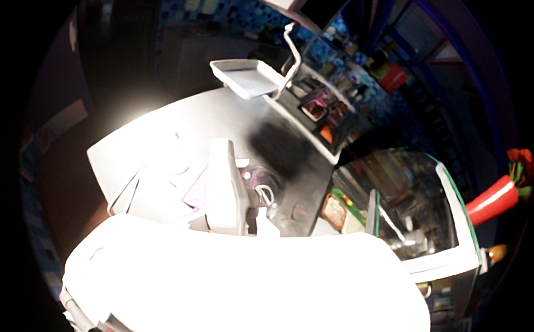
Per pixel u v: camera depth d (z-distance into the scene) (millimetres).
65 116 482
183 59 1237
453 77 757
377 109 3494
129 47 1584
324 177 904
